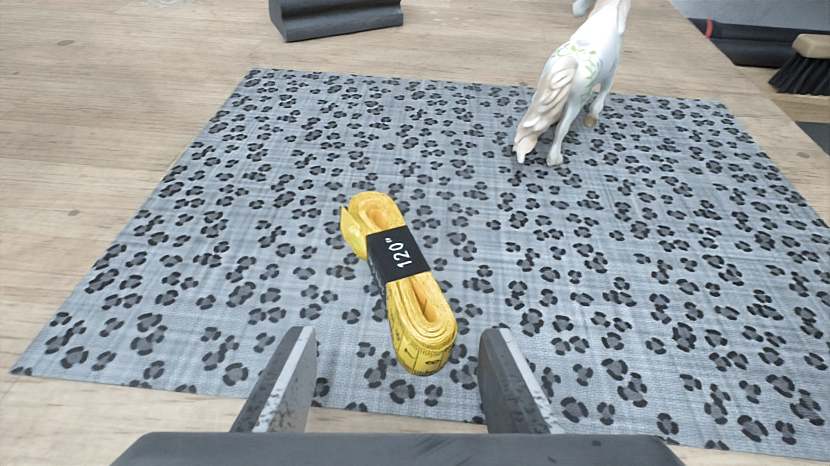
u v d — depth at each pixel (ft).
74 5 1.521
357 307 0.648
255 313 0.635
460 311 0.649
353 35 1.406
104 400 0.544
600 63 0.768
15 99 1.056
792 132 1.058
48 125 0.980
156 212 0.780
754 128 1.066
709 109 1.115
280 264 0.703
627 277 0.706
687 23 1.583
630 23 1.564
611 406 0.553
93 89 1.103
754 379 0.585
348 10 1.385
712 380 0.582
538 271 0.709
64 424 0.522
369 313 0.641
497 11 1.612
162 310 0.634
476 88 1.158
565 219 0.801
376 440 0.239
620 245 0.757
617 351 0.609
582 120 1.057
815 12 2.056
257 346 0.597
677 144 0.993
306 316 0.634
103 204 0.800
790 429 0.539
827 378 0.589
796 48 1.688
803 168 0.951
